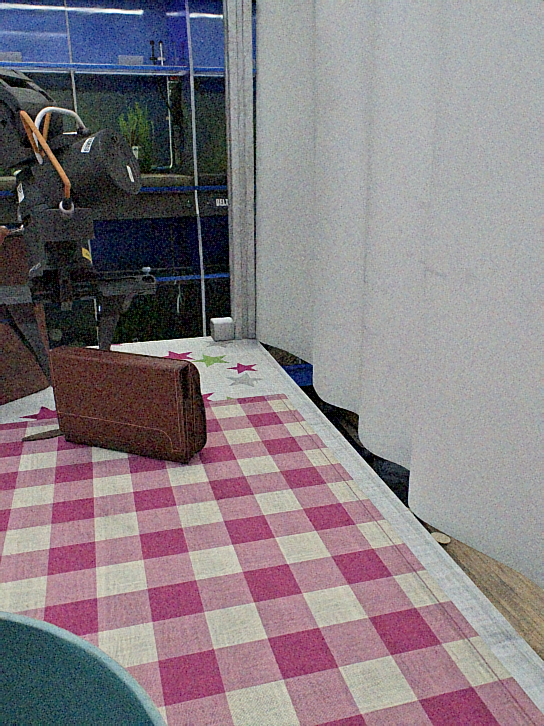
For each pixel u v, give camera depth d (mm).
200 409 555
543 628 1481
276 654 347
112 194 578
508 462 402
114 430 560
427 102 459
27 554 433
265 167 811
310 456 565
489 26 358
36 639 197
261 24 770
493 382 399
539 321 364
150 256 2317
